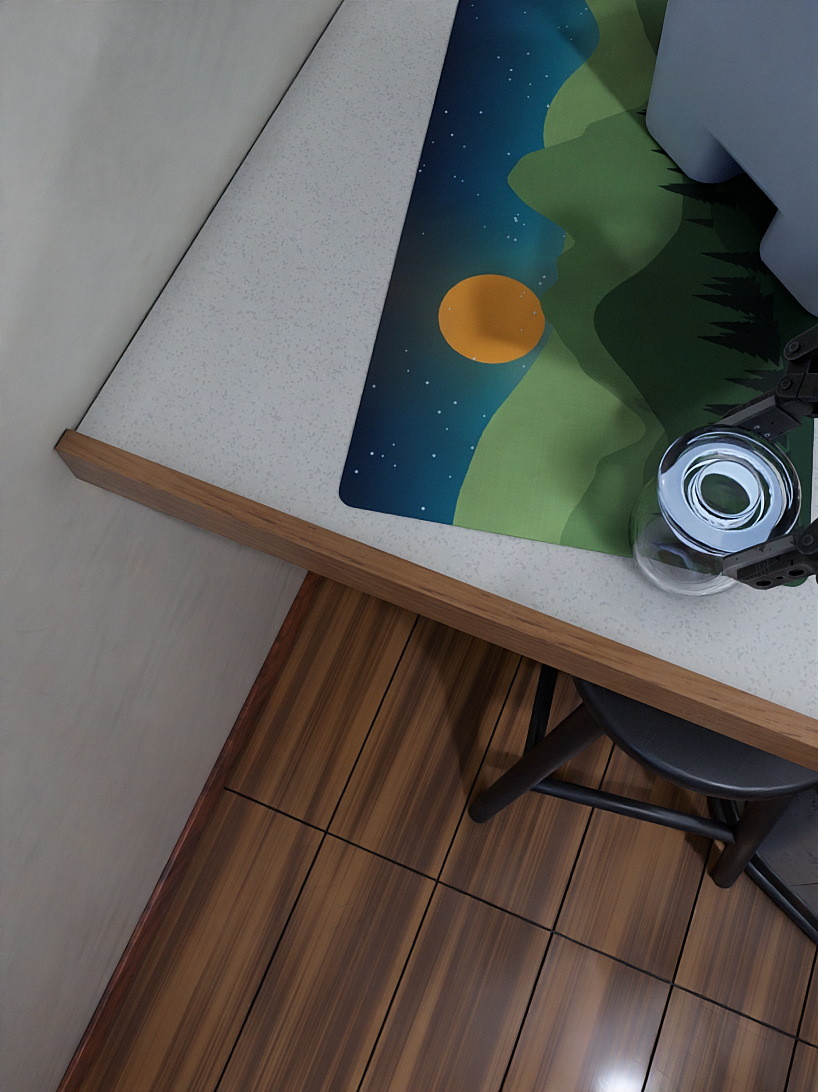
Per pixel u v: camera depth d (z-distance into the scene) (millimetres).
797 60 474
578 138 618
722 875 1101
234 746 1153
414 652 1249
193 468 526
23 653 577
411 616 1268
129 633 726
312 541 501
